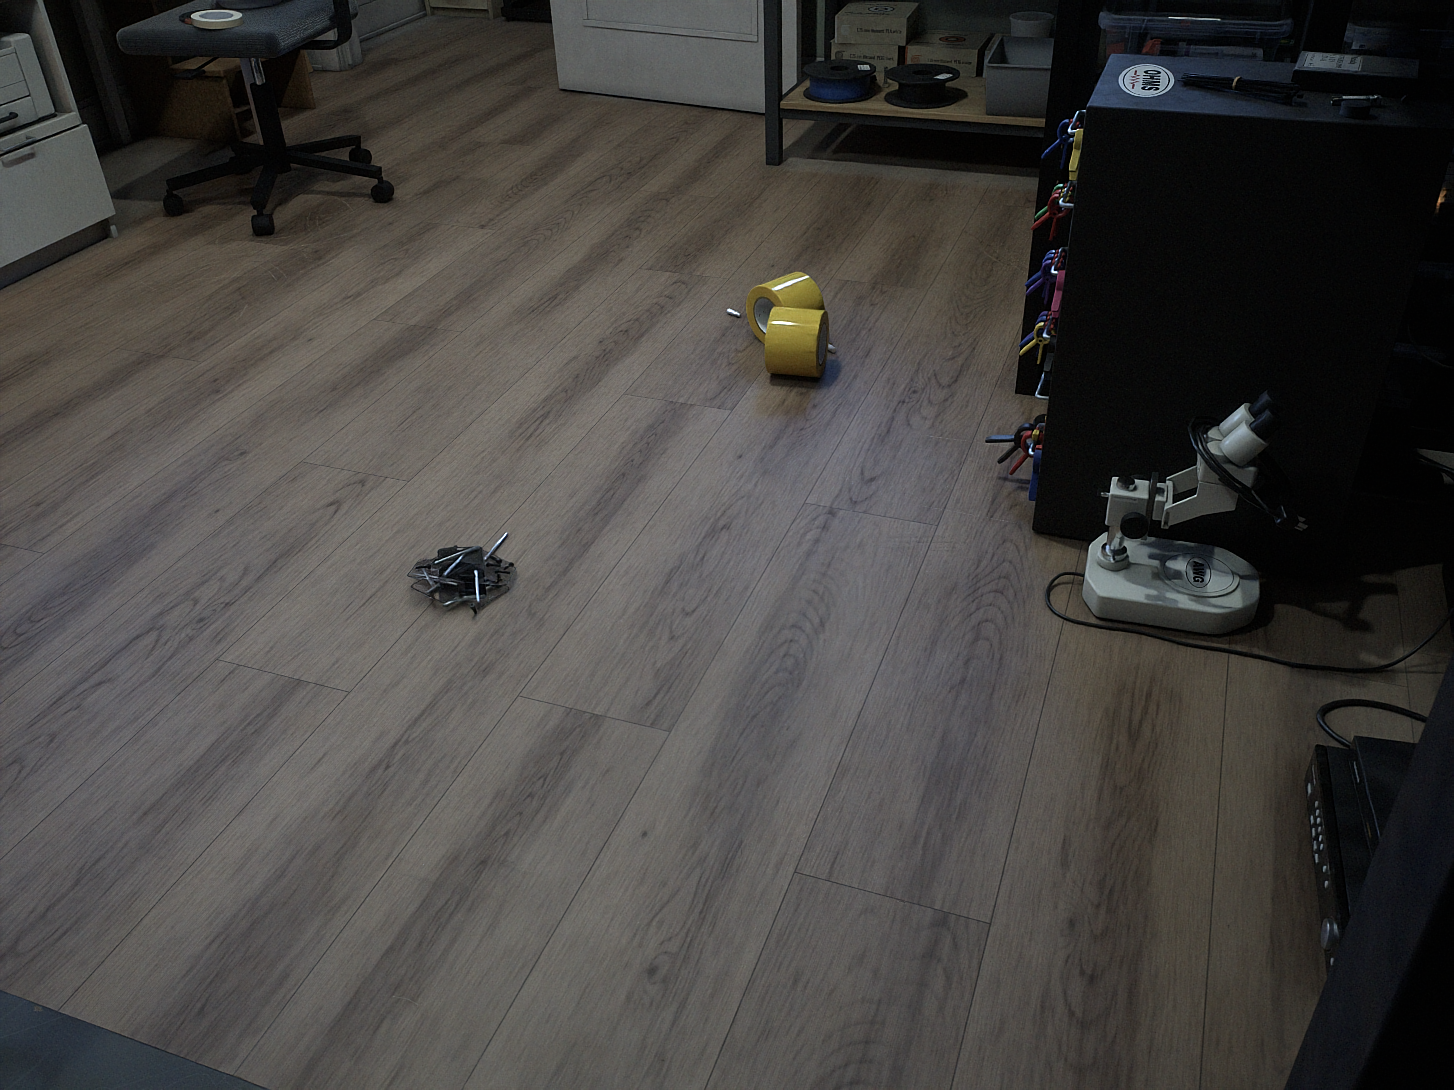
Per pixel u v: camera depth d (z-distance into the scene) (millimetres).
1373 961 427
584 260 2981
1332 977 485
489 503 2102
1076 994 1288
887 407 2336
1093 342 1770
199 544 2027
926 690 1681
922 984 1304
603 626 1817
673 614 1836
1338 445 1728
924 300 2730
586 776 1568
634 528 2026
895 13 3595
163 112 3890
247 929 1389
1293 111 1551
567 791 1548
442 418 2353
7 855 1489
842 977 1314
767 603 1851
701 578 1907
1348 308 1625
